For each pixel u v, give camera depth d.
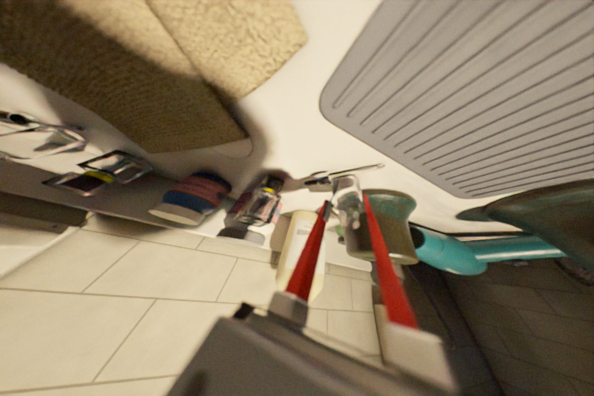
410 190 0.165
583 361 0.324
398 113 0.090
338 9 0.061
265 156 0.153
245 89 0.092
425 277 0.511
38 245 0.141
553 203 0.124
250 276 0.237
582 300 0.360
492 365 0.400
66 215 0.175
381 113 0.093
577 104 0.073
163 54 0.078
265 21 0.064
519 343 0.389
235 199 0.282
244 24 0.066
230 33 0.070
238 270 0.233
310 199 0.228
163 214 0.163
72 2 0.067
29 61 0.091
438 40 0.062
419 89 0.079
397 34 0.062
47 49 0.087
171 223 0.207
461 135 0.097
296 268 0.076
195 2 0.063
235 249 0.249
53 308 0.137
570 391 0.318
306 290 0.070
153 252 0.195
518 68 0.066
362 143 0.118
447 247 0.197
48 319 0.133
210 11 0.065
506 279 0.461
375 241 0.074
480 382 0.352
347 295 0.308
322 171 0.160
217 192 0.199
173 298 0.180
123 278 0.169
